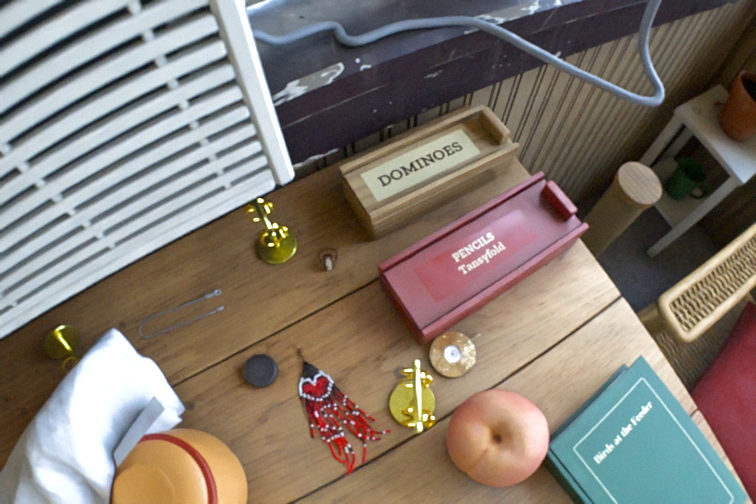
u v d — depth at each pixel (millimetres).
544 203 410
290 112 302
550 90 601
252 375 369
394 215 409
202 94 175
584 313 402
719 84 957
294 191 460
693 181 1114
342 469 343
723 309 504
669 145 1268
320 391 371
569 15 365
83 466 235
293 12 324
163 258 426
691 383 684
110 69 130
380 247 432
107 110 143
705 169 1172
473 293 371
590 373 377
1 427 339
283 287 414
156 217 207
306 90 293
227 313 402
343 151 476
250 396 369
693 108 905
